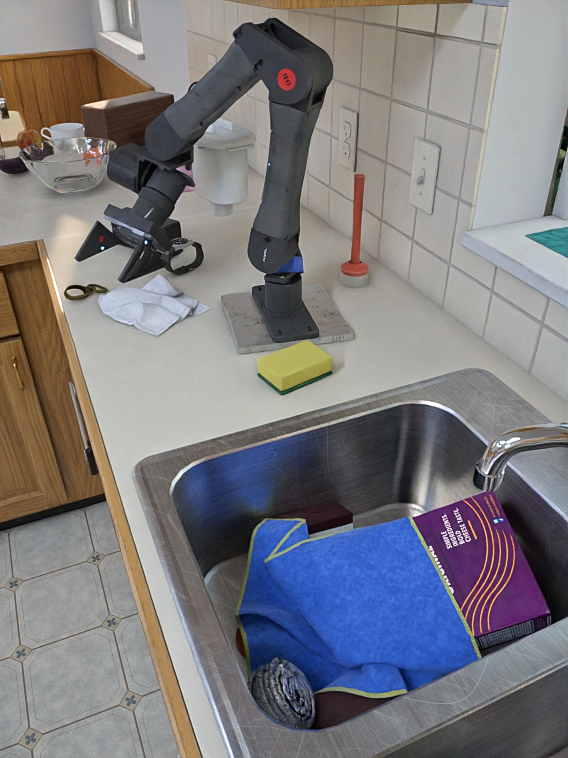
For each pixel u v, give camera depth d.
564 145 4.361
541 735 0.617
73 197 1.604
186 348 0.997
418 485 0.944
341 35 1.186
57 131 1.927
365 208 1.261
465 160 0.949
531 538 0.754
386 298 1.131
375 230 1.246
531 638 0.573
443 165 1.001
